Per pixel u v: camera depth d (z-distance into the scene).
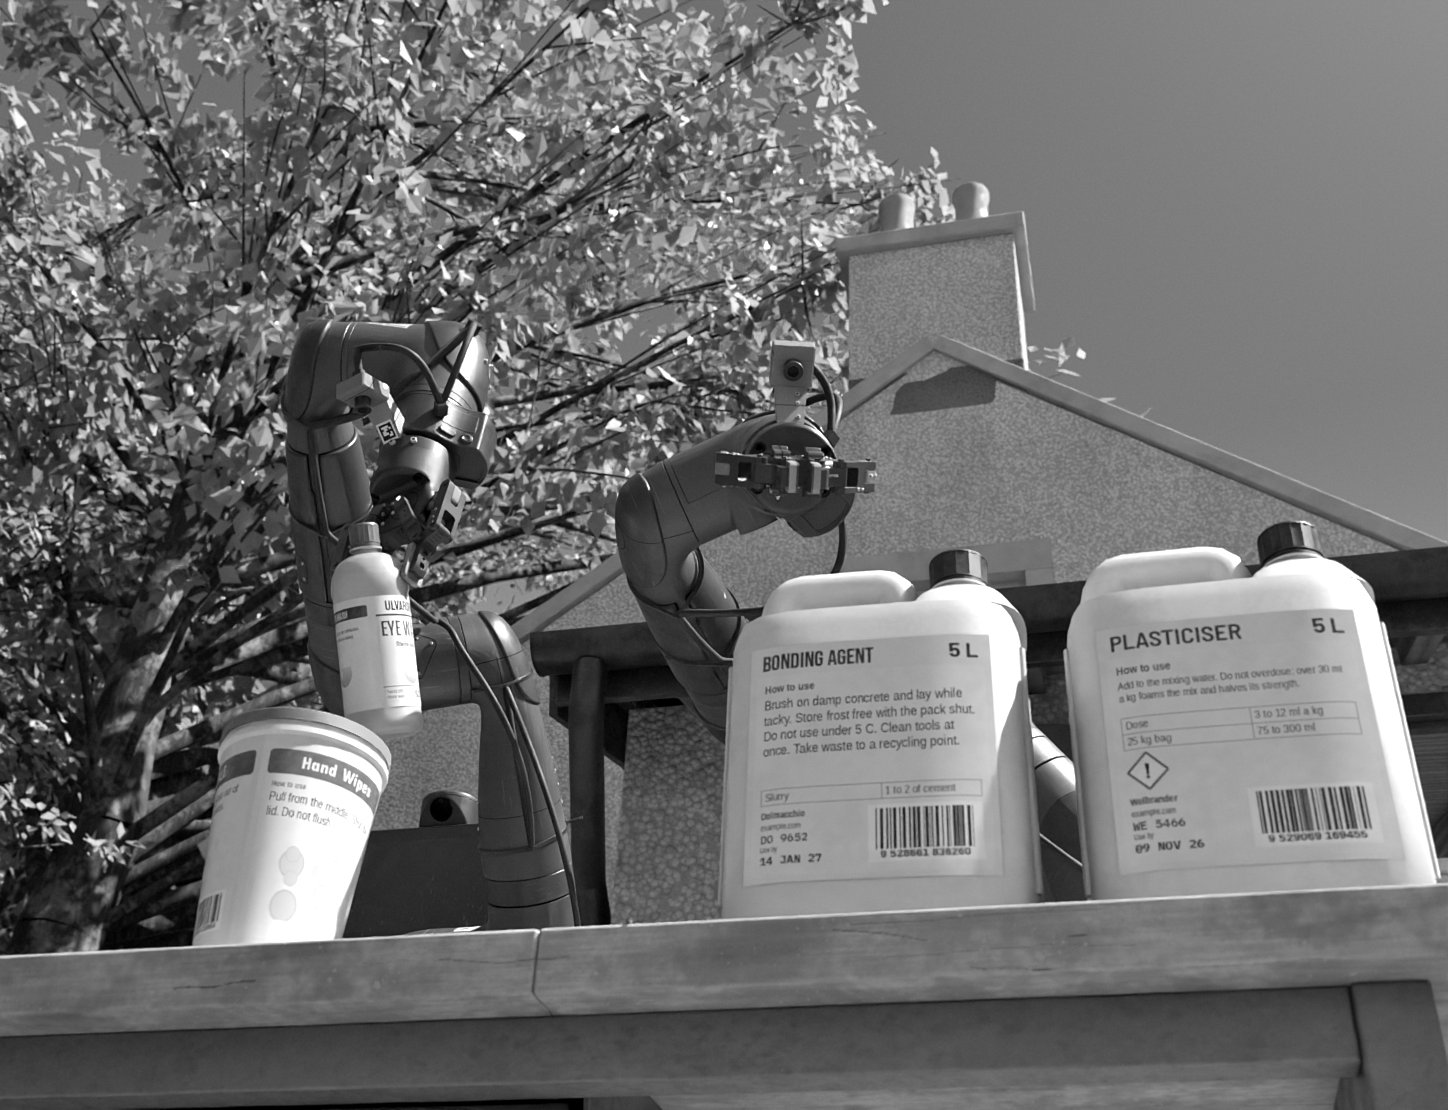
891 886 0.940
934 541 7.224
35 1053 1.027
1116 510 7.085
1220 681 0.972
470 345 1.626
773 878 0.959
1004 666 1.019
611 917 3.131
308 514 1.711
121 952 1.012
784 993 0.909
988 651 1.019
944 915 0.895
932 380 7.752
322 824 1.082
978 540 7.172
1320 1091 1.004
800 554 7.364
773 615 1.071
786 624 1.059
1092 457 7.273
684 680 1.678
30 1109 1.032
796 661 1.040
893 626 1.039
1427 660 3.001
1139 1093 1.025
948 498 7.340
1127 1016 0.875
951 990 0.892
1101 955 0.862
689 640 1.593
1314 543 1.067
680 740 3.318
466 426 1.566
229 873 1.058
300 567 1.762
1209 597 1.006
